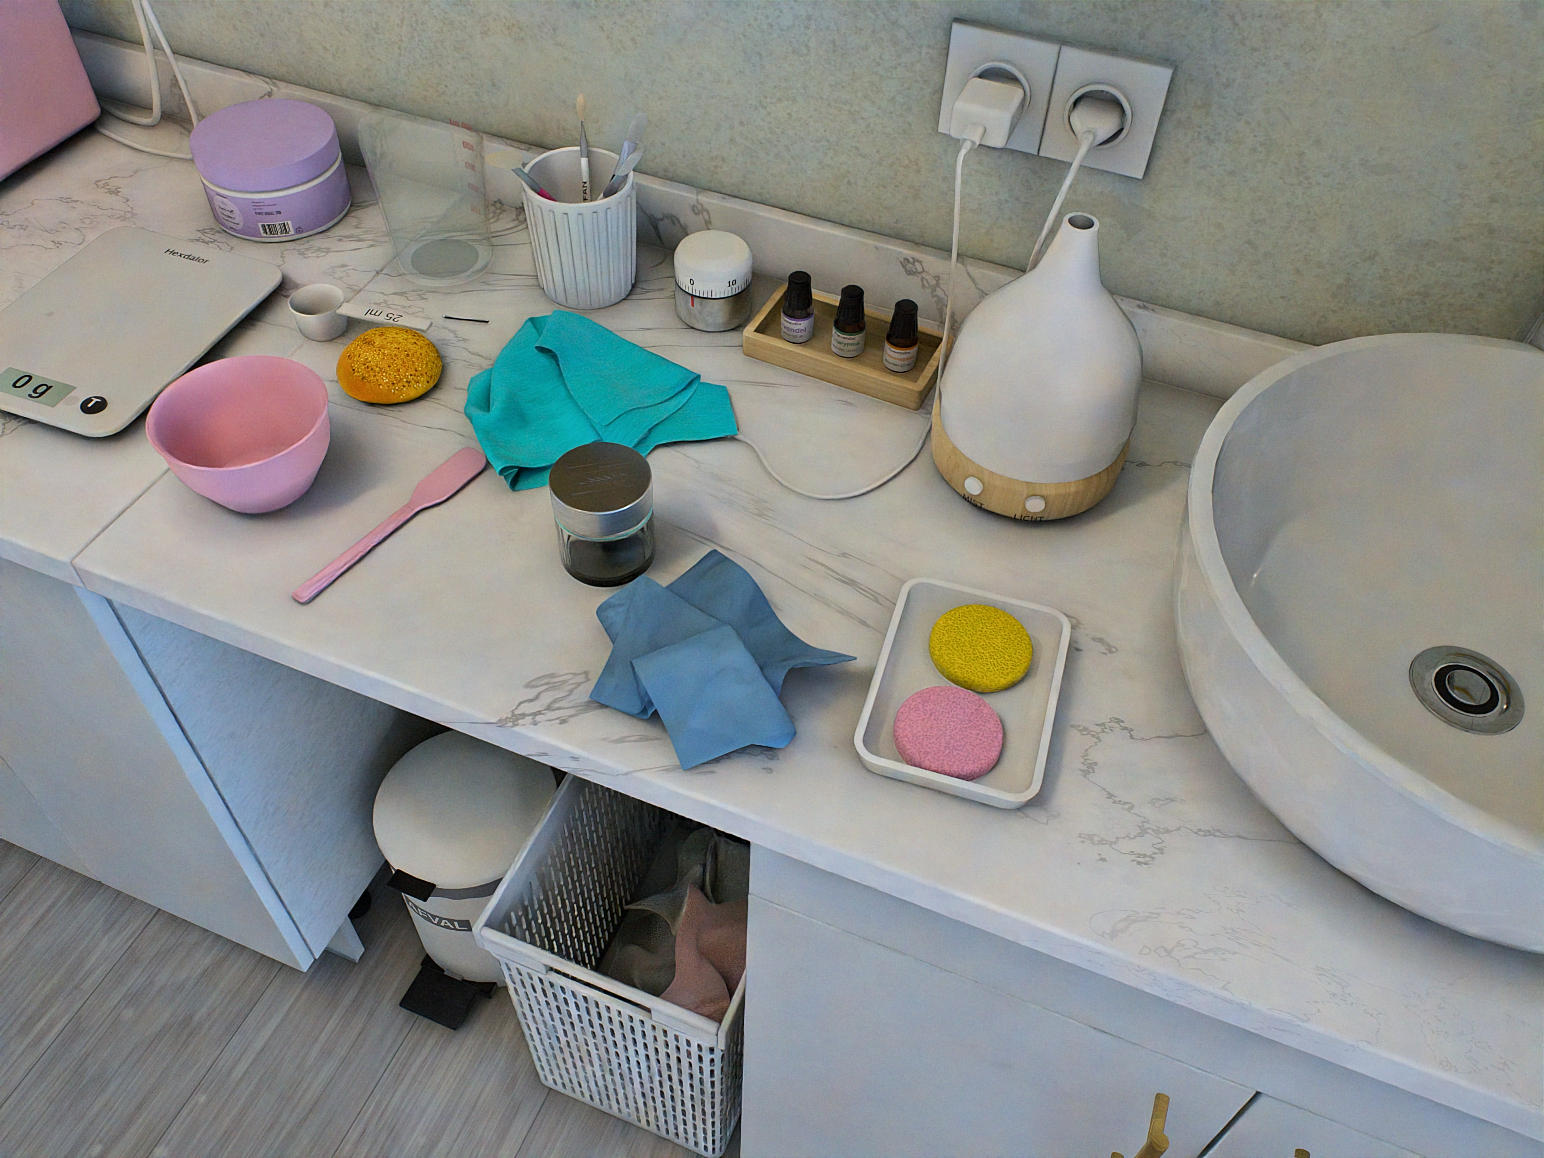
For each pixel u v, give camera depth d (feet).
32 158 3.629
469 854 4.456
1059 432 2.635
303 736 4.252
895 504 2.889
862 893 2.639
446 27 3.343
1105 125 2.734
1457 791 2.336
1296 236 2.861
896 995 2.927
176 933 5.221
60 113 3.666
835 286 3.390
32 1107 4.743
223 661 3.716
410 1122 4.757
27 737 4.049
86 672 3.446
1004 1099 3.112
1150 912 2.232
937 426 2.865
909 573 2.749
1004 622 2.593
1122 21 2.676
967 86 2.781
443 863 4.439
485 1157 4.684
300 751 4.263
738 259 3.174
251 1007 5.026
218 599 2.629
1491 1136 2.368
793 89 3.083
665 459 2.961
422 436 2.983
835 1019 3.162
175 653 3.502
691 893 4.728
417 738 5.052
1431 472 2.801
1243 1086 2.609
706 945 4.679
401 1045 4.948
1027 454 2.678
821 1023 3.215
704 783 2.375
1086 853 2.306
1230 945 2.196
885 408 3.111
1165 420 3.120
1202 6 2.595
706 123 3.246
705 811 2.383
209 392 2.818
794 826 2.321
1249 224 2.884
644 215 3.468
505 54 3.332
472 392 2.994
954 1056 3.045
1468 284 2.789
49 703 3.739
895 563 2.767
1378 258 2.825
